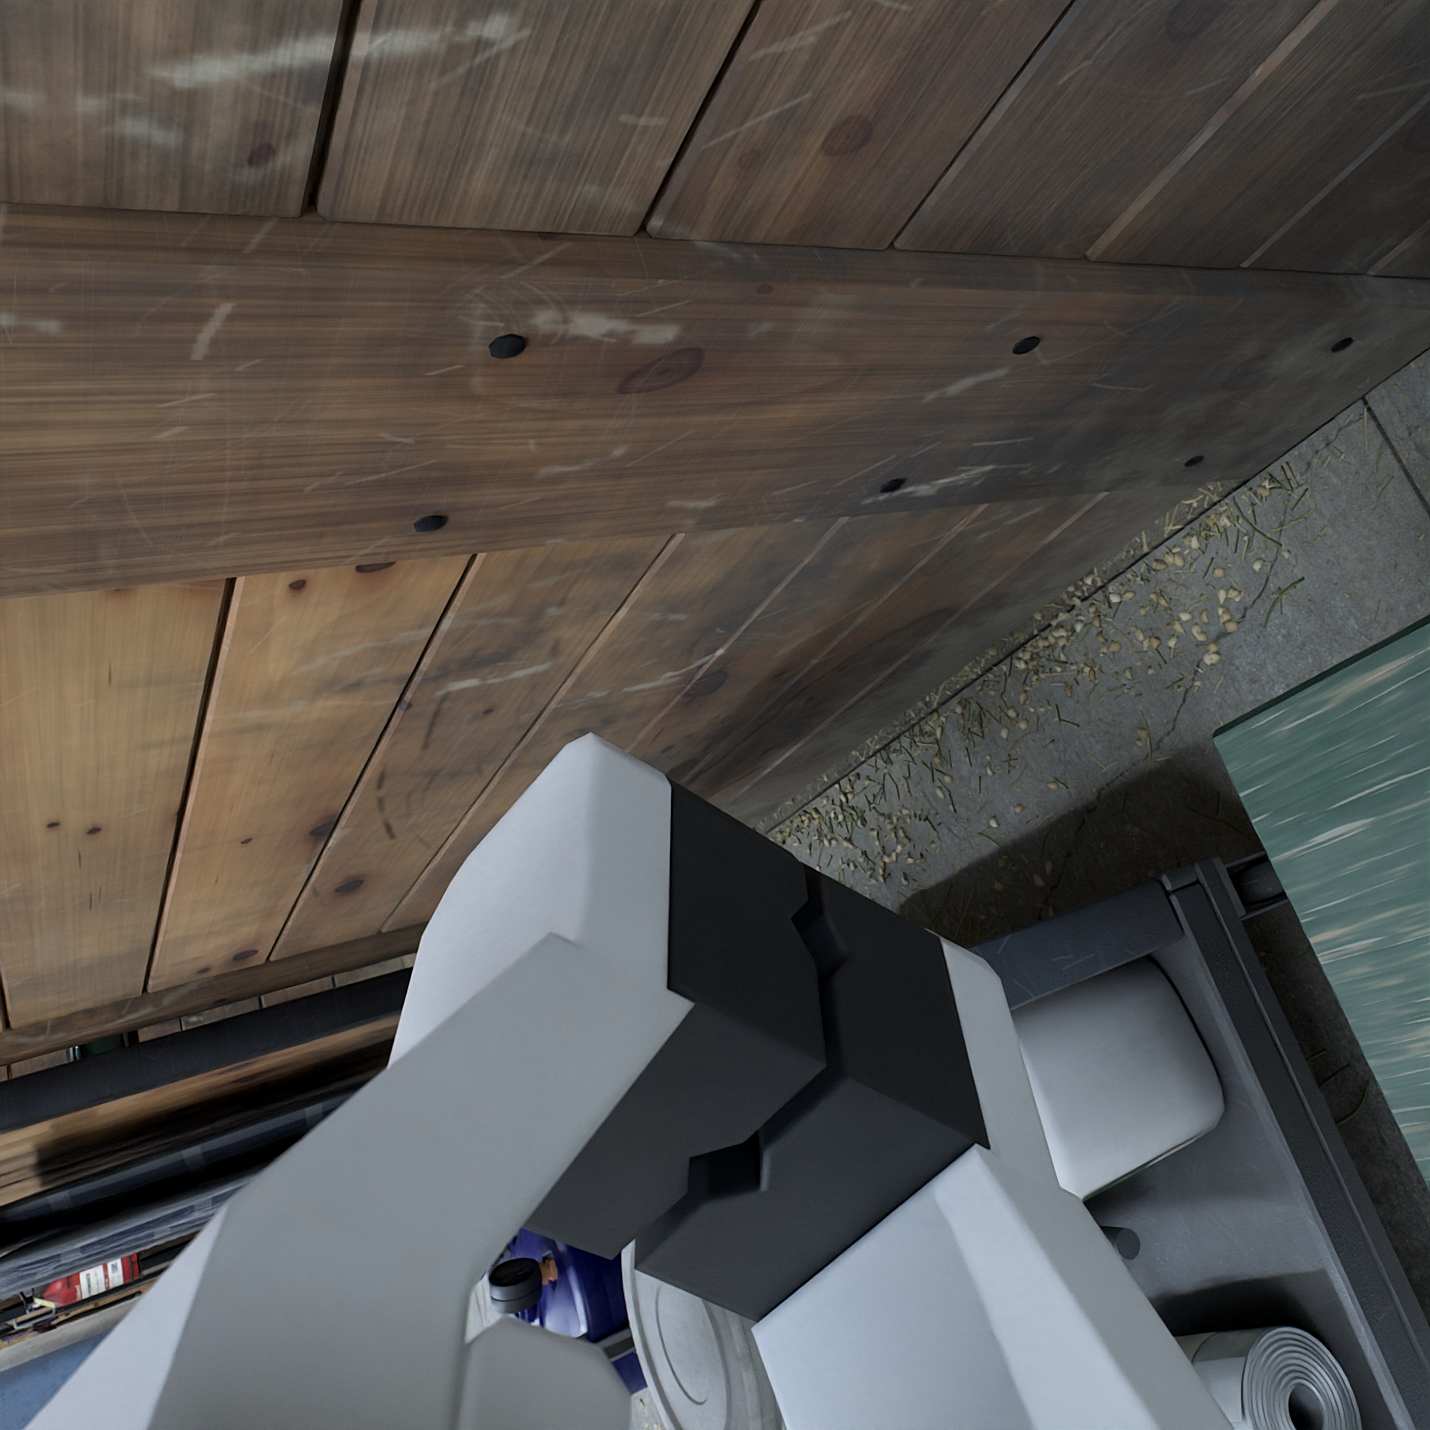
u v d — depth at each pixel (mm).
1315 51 574
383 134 426
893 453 762
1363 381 947
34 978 1213
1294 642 1053
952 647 1311
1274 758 430
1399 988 399
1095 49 519
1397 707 390
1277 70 577
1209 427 919
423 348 506
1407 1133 402
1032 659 1318
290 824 1066
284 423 518
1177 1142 893
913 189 561
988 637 1326
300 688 818
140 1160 1631
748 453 693
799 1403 65
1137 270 698
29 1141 1559
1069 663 1271
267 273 438
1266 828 435
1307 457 1026
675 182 504
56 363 440
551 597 829
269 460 538
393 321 484
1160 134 592
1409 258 823
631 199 501
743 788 1574
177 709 779
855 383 663
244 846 1076
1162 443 914
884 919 73
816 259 574
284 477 554
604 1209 63
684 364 587
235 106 395
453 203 467
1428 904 388
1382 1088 408
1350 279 814
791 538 882
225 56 378
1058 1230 61
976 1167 62
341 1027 1574
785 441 696
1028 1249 59
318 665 796
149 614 661
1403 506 962
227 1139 1735
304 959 1538
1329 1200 834
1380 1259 831
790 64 464
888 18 460
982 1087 66
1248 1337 856
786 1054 58
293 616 723
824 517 815
